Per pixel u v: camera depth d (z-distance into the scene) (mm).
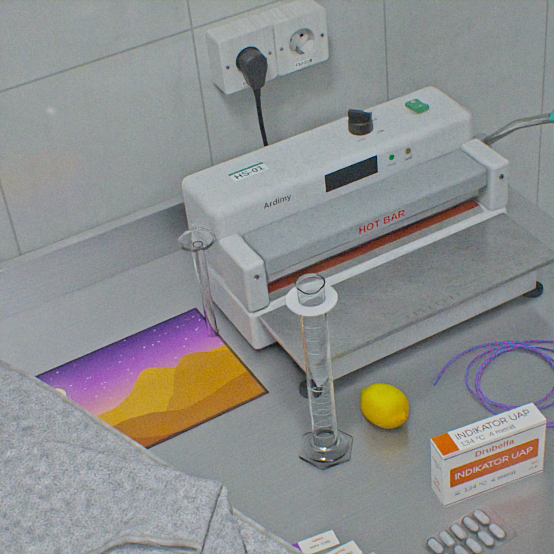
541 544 1285
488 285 1520
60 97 1557
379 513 1338
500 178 1599
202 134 1699
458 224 1618
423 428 1433
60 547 1332
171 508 1333
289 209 1548
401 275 1551
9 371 1572
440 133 1609
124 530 1314
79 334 1625
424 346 1545
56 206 1643
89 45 1538
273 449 1428
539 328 1552
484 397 1460
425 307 1497
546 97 2003
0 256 1641
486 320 1573
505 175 1603
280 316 1509
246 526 1335
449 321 1547
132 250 1711
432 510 1335
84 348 1602
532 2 1874
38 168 1597
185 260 1733
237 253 1487
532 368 1496
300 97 1749
